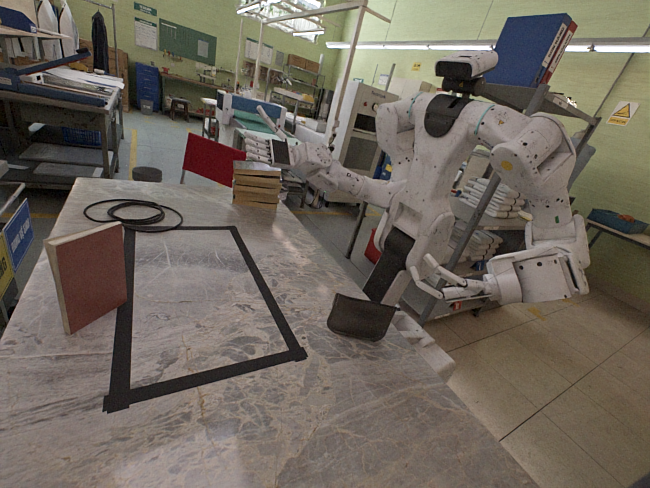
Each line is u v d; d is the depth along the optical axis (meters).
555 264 0.512
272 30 7.372
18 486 0.320
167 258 0.742
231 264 0.789
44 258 0.634
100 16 3.675
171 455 0.380
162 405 0.431
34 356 0.447
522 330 2.357
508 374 1.853
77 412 0.396
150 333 0.534
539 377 1.902
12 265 0.893
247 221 1.046
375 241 1.100
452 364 1.270
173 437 0.398
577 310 2.954
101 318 0.536
